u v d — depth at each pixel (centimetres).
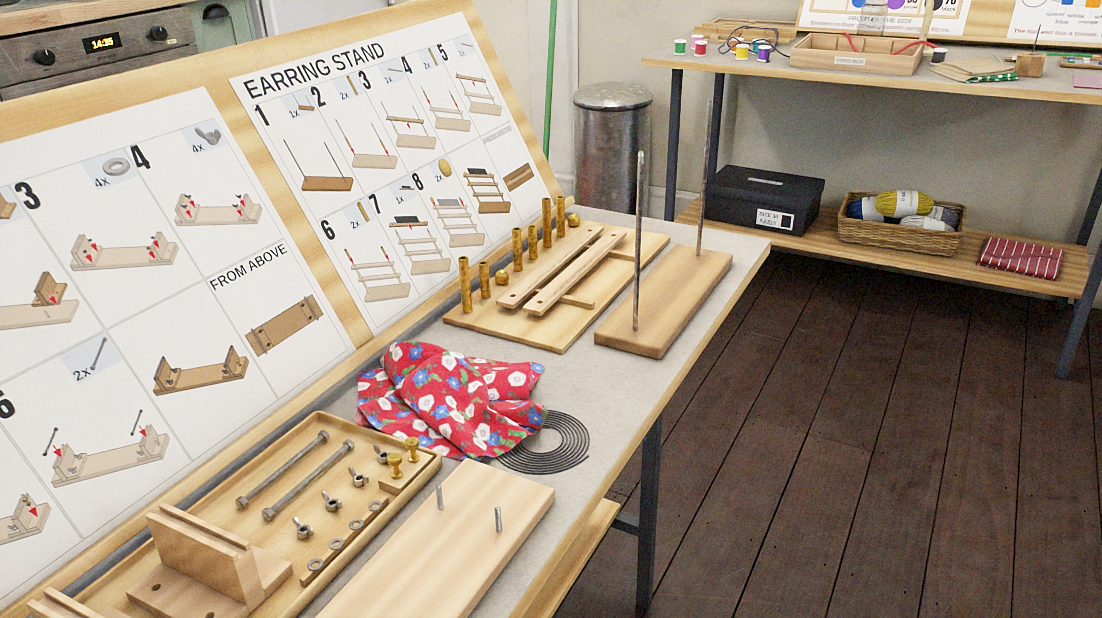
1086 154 228.5
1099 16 199.9
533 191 116.5
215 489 68.6
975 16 211.4
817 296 254.3
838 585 155.1
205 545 56.7
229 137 79.5
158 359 69.3
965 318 240.2
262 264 79.2
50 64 207.3
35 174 65.1
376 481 70.4
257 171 81.2
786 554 162.2
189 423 70.2
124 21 224.2
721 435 195.3
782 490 178.2
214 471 69.6
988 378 213.3
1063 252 225.1
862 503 174.1
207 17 250.2
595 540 137.6
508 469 71.9
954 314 242.4
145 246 70.6
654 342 86.8
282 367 78.4
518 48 298.7
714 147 271.5
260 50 84.8
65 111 68.1
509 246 107.4
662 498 176.8
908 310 245.2
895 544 163.8
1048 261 221.5
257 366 76.4
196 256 74.1
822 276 265.9
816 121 259.2
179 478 68.5
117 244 68.8
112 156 70.2
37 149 65.7
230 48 82.0
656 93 280.7
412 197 97.2
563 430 76.3
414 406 77.1
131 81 73.1
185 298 72.4
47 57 206.4
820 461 186.3
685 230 116.1
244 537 65.0
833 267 271.4
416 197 97.7
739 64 203.5
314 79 89.5
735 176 254.6
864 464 185.1
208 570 58.3
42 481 60.8
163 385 69.2
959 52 207.3
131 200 70.6
